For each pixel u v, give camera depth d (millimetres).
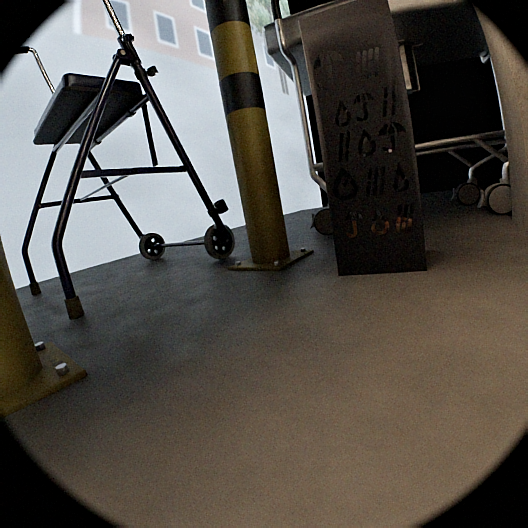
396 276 483
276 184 727
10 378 276
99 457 190
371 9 416
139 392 275
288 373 269
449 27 845
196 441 200
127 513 141
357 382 237
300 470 163
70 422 234
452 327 288
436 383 213
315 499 142
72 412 250
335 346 302
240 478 164
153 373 308
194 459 183
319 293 470
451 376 216
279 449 182
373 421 191
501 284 360
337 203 515
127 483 166
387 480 143
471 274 420
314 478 155
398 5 749
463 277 416
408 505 124
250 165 691
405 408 196
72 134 847
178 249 1498
